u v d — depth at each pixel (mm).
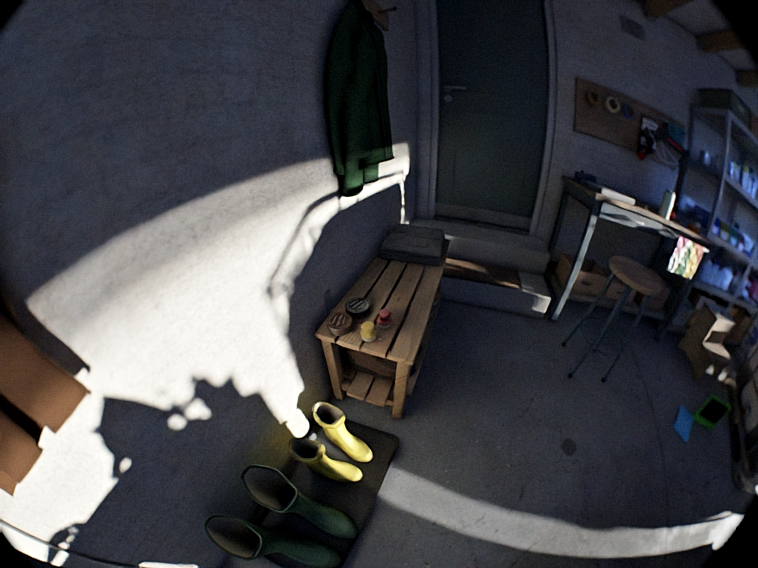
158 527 226
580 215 1399
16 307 87
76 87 94
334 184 751
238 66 315
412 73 1264
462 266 1605
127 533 149
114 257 228
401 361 676
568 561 274
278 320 623
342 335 750
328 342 811
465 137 1526
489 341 1275
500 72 1161
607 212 888
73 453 127
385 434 870
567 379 980
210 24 218
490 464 721
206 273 395
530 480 622
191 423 374
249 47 313
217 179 372
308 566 422
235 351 490
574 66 866
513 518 511
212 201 375
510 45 1011
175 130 265
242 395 521
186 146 294
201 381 403
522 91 1175
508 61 1090
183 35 191
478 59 1165
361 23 493
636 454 508
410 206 1776
